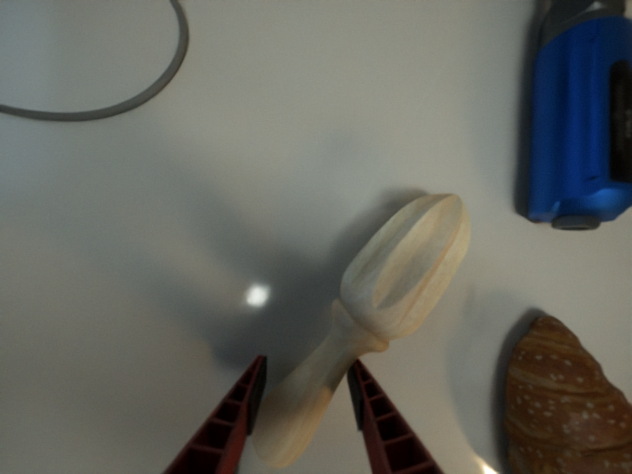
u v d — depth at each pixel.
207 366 0.125
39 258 0.119
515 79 0.165
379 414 0.096
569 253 0.159
